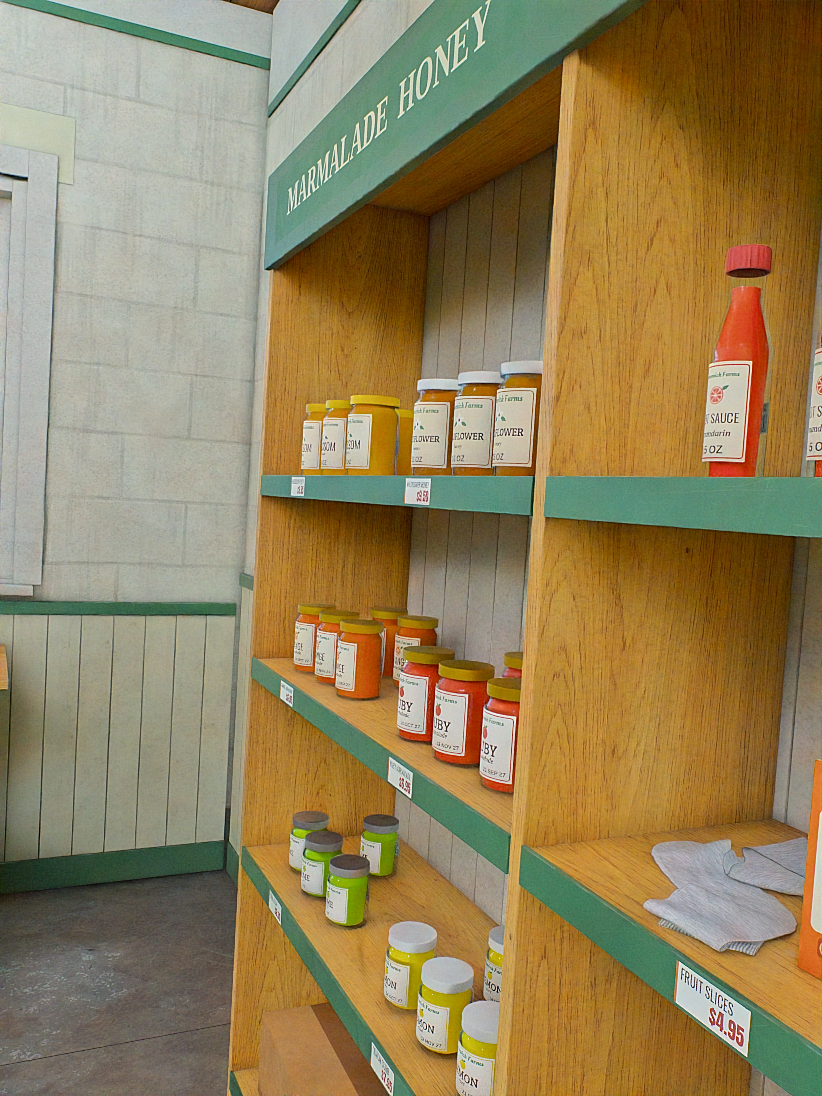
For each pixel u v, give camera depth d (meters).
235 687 3.068
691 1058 0.956
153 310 2.871
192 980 2.379
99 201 2.783
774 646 0.962
